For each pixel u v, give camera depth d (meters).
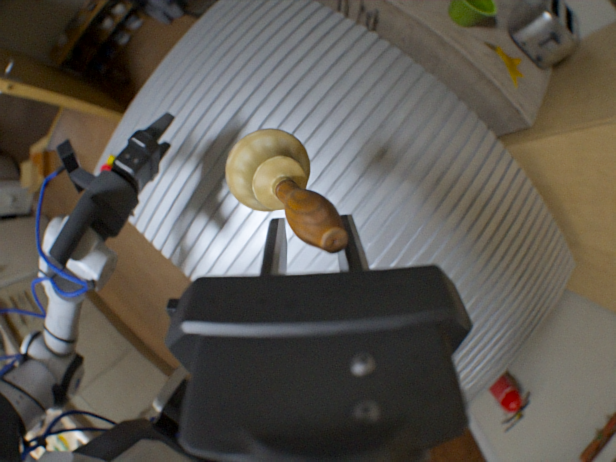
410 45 0.563
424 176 0.554
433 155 0.540
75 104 0.739
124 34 1.192
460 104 0.513
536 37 0.314
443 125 0.528
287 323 0.079
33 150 1.348
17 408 0.141
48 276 0.271
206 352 0.074
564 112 0.356
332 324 0.078
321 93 0.546
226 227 0.608
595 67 0.213
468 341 0.589
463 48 0.441
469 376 0.605
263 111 0.564
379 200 0.567
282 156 0.204
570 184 0.437
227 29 0.539
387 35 0.587
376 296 0.085
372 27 0.593
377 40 0.521
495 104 0.508
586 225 0.457
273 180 0.200
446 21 0.430
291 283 0.092
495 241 0.548
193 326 0.080
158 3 1.012
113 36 1.164
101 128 1.379
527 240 0.536
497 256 0.552
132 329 1.549
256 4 0.521
